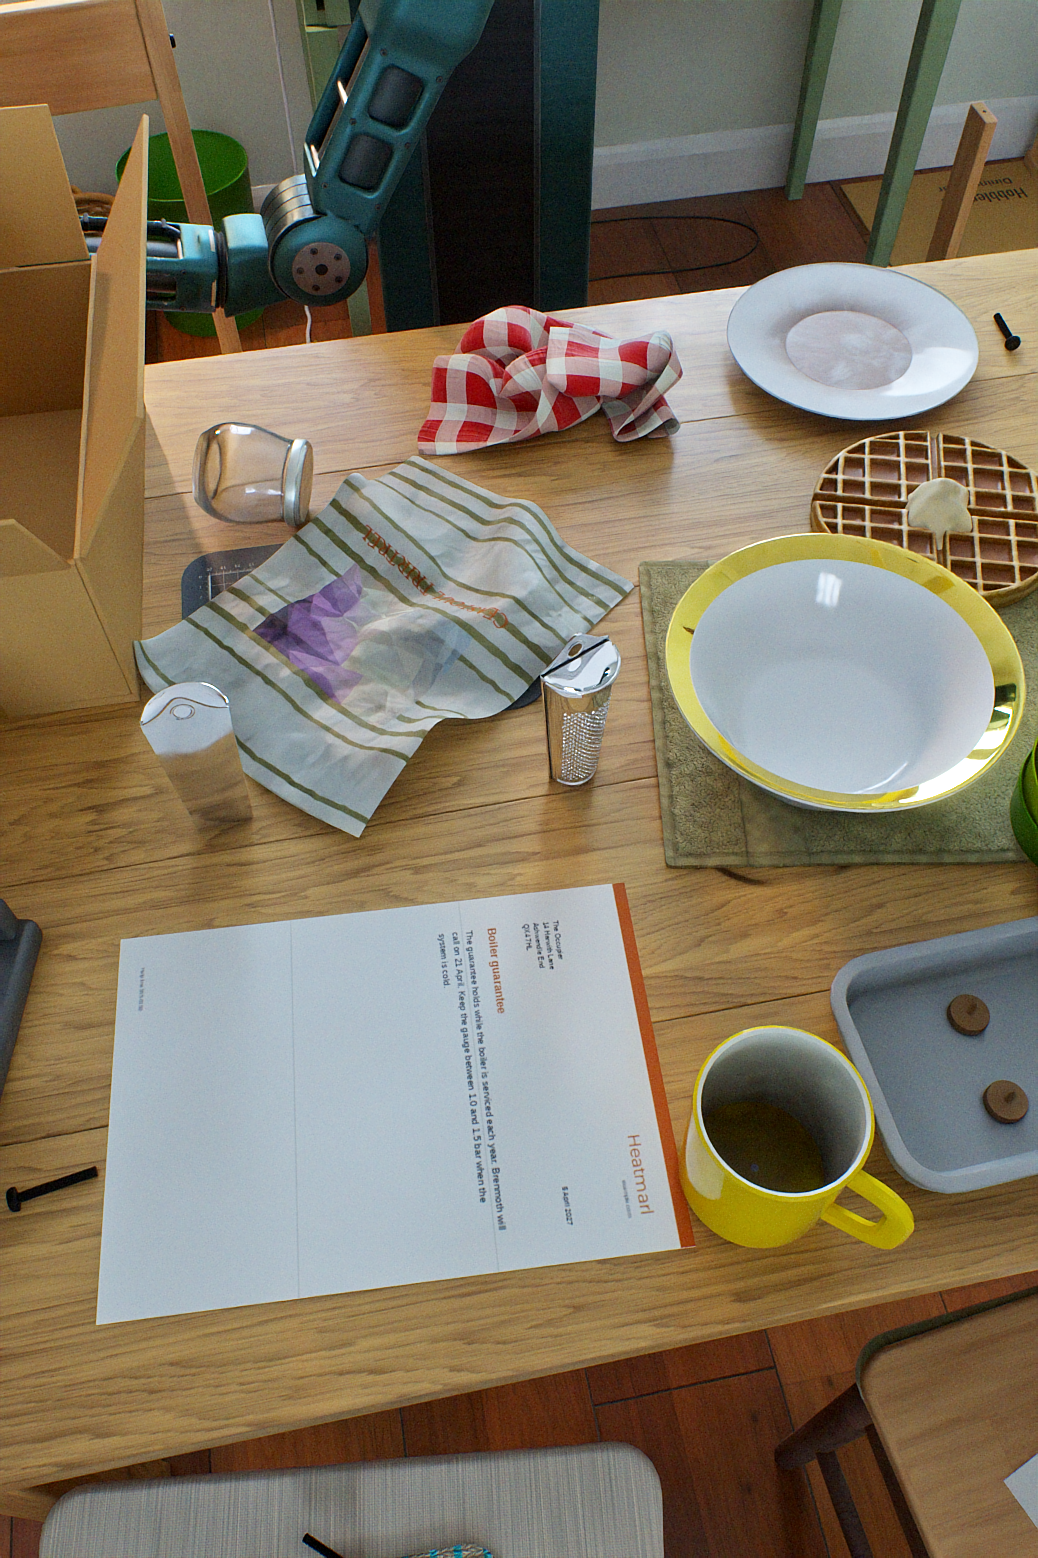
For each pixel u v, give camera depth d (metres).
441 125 1.232
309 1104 0.665
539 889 0.738
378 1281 0.614
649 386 0.965
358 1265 0.618
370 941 0.719
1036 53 2.374
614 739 0.799
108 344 0.757
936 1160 0.641
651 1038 0.683
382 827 0.763
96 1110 0.665
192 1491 0.826
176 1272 0.617
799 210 2.436
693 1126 0.567
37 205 0.852
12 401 0.961
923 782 0.698
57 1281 0.616
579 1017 0.691
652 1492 0.822
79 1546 0.809
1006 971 0.700
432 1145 0.651
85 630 0.759
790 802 0.750
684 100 2.317
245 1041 0.685
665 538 0.899
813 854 0.744
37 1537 1.196
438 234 1.328
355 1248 0.623
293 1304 0.609
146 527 0.912
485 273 1.371
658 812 0.767
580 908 0.729
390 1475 0.829
